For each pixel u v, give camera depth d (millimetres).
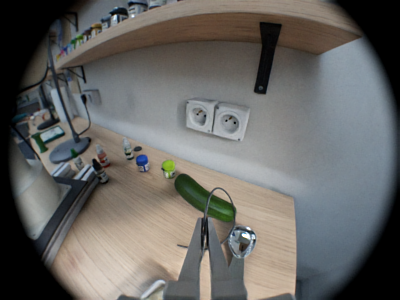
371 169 175
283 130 243
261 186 337
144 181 310
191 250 81
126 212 232
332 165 222
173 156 409
